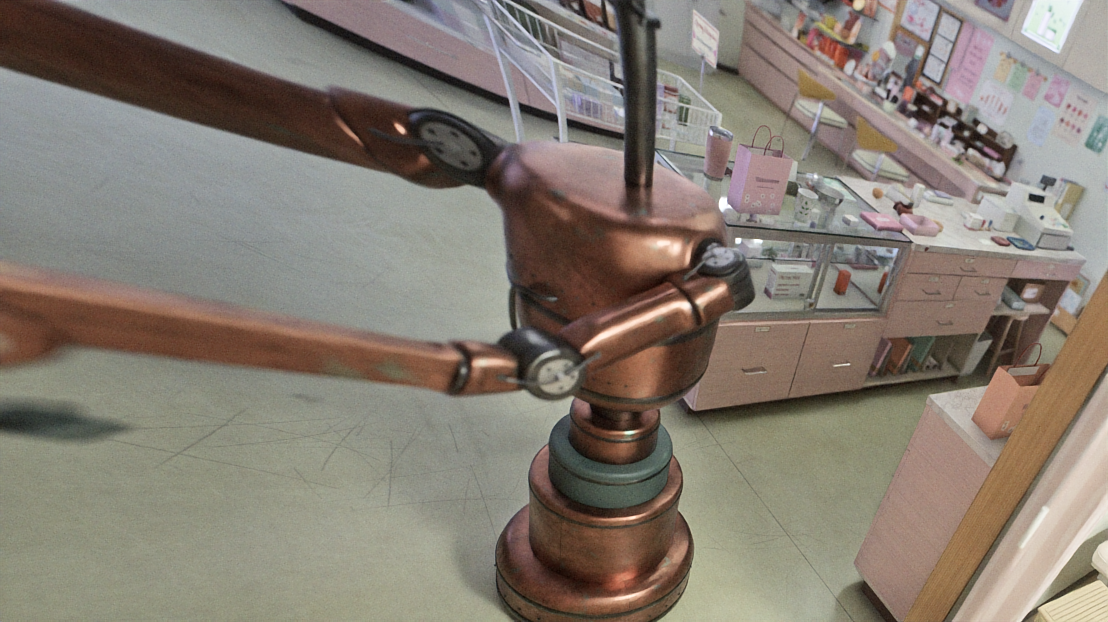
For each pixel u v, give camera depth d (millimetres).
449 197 3100
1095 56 4698
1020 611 1465
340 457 1933
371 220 2762
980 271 3247
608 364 1095
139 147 2628
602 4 4120
